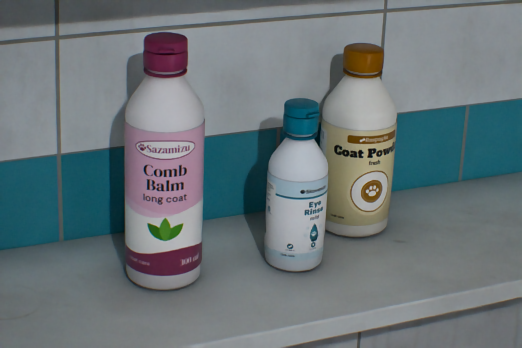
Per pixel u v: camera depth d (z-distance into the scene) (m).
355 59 0.998
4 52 0.930
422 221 1.083
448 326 1.241
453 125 1.150
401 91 1.109
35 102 0.956
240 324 0.893
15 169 0.969
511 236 1.061
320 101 1.075
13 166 0.967
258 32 1.023
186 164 0.900
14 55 0.935
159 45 0.874
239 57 1.023
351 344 1.191
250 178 1.071
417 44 1.099
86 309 0.901
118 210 1.024
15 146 0.962
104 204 1.016
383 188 1.032
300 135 0.945
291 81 1.054
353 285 0.961
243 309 0.915
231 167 1.058
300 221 0.957
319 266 0.989
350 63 1.002
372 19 1.068
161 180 0.897
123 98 0.989
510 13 1.133
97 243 1.008
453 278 0.980
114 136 0.998
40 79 0.951
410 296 0.947
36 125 0.964
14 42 0.931
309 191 0.949
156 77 0.887
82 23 0.950
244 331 0.884
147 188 0.902
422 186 1.160
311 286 0.956
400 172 1.142
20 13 0.925
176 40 0.882
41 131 0.967
